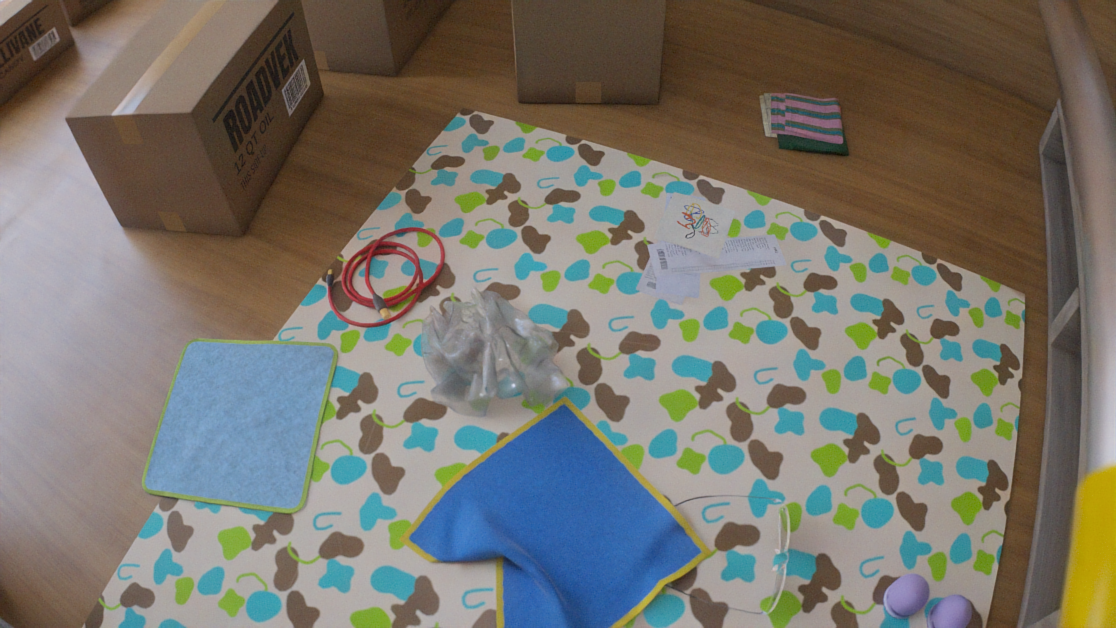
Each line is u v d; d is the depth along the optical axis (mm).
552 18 1112
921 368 910
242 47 979
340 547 787
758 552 774
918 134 1207
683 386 907
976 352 921
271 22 1047
